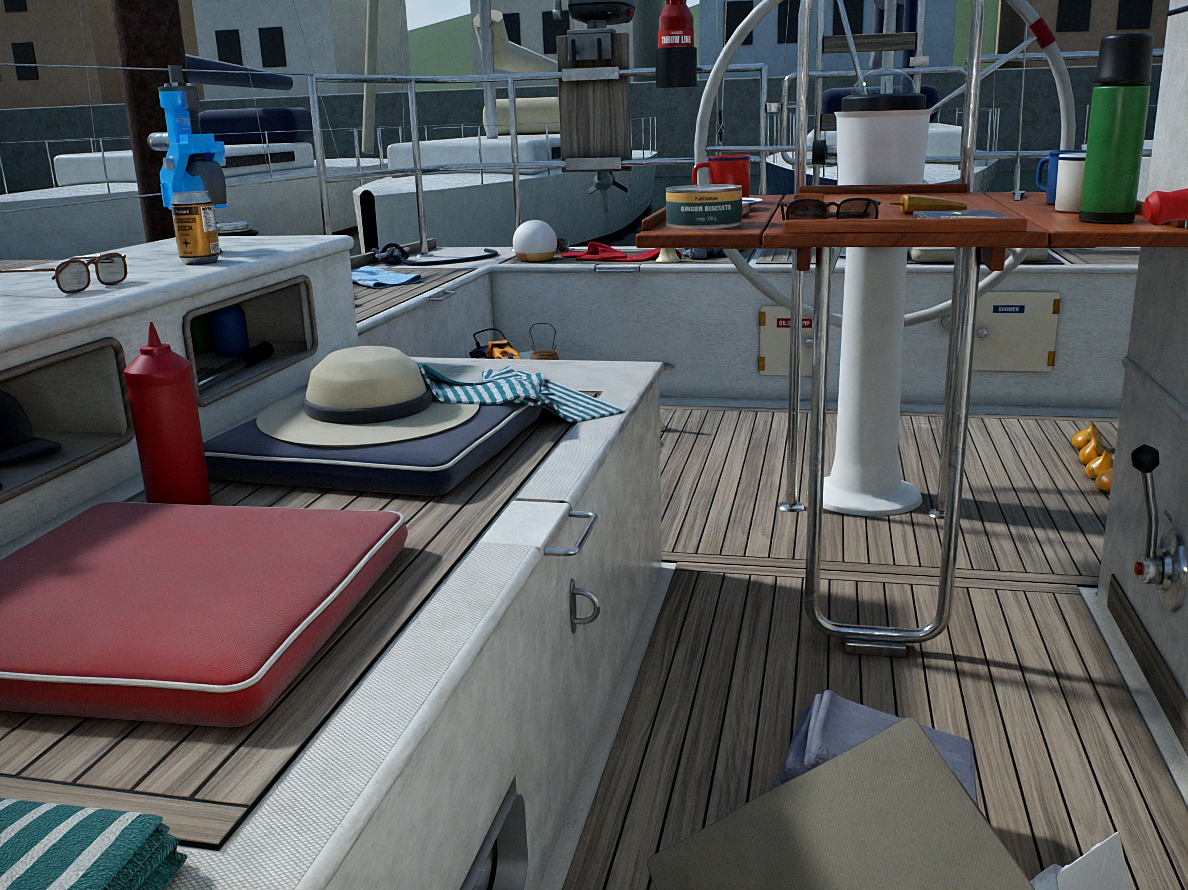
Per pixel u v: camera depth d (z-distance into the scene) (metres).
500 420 1.528
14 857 0.617
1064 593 1.994
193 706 0.833
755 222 1.700
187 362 1.303
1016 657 1.769
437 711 0.883
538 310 3.481
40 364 1.282
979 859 1.036
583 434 1.601
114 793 0.769
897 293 2.321
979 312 3.172
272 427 1.478
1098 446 2.664
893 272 2.301
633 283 3.384
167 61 6.434
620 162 3.672
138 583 0.995
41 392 1.569
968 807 1.075
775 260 3.336
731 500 2.525
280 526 1.126
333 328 2.064
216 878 0.679
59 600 0.963
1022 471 2.657
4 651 0.880
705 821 1.387
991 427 3.025
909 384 3.292
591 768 1.517
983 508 2.423
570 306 3.453
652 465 2.017
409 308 2.789
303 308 1.970
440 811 0.932
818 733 1.247
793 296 2.310
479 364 2.078
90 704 0.850
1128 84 1.487
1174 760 1.487
